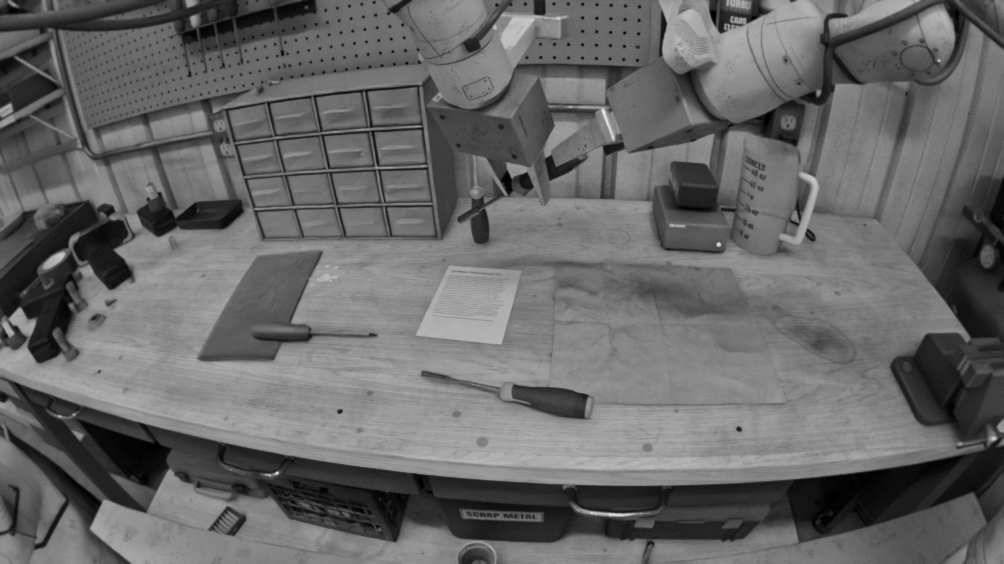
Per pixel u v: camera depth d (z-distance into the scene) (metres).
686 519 1.025
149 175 1.073
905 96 0.763
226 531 1.124
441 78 0.413
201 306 0.771
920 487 0.616
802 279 0.757
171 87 0.892
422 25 0.358
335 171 0.829
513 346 0.667
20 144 1.018
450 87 0.418
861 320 0.662
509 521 1.045
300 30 0.814
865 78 0.254
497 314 0.720
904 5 0.186
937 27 0.178
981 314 0.661
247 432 0.554
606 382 0.602
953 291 0.788
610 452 0.521
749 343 0.642
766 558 0.455
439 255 0.858
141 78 0.876
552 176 0.579
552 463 0.515
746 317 0.684
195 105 0.946
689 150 0.923
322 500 1.156
